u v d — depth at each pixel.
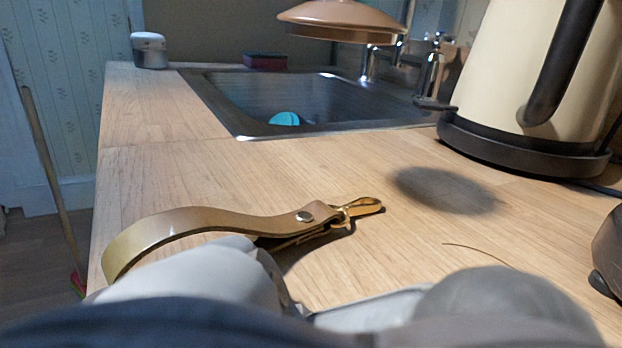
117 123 0.345
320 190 0.256
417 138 0.401
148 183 0.240
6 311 1.138
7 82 1.362
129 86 0.493
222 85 0.679
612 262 0.172
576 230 0.240
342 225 0.203
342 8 0.185
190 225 0.138
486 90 0.330
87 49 1.456
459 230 0.225
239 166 0.281
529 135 0.315
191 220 0.142
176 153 0.292
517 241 0.219
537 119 0.268
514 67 0.307
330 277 0.172
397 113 0.602
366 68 0.713
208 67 0.709
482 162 0.349
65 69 1.449
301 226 0.188
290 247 0.190
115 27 1.469
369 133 0.400
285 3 0.848
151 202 0.218
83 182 1.674
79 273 1.165
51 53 1.402
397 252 0.196
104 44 1.477
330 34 0.184
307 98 0.786
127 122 0.351
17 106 1.410
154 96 0.455
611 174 0.356
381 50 0.676
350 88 0.718
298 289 0.162
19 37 1.330
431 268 0.186
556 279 0.188
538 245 0.217
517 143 0.321
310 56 0.947
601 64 0.285
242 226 0.157
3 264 1.329
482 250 0.206
